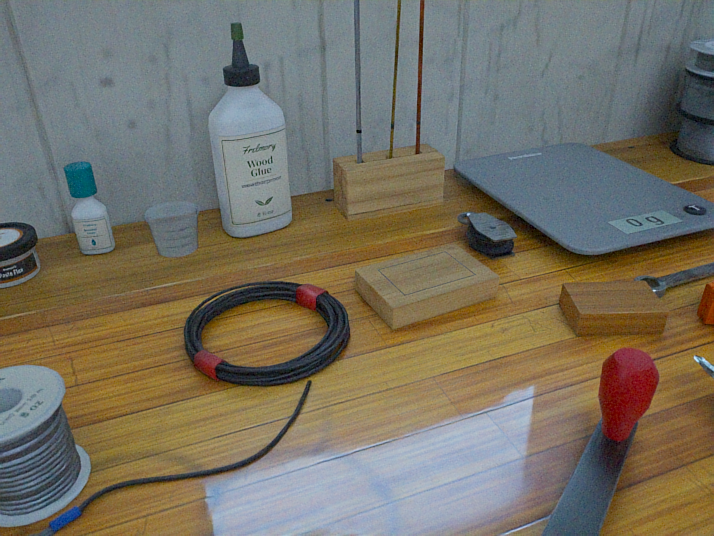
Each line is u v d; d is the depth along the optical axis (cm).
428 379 39.4
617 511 30.7
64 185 56.3
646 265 51.0
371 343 42.7
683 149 72.2
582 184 60.9
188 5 53.1
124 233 57.8
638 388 30.3
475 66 65.6
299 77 59.4
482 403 37.4
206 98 57.2
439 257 48.9
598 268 50.7
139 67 54.0
